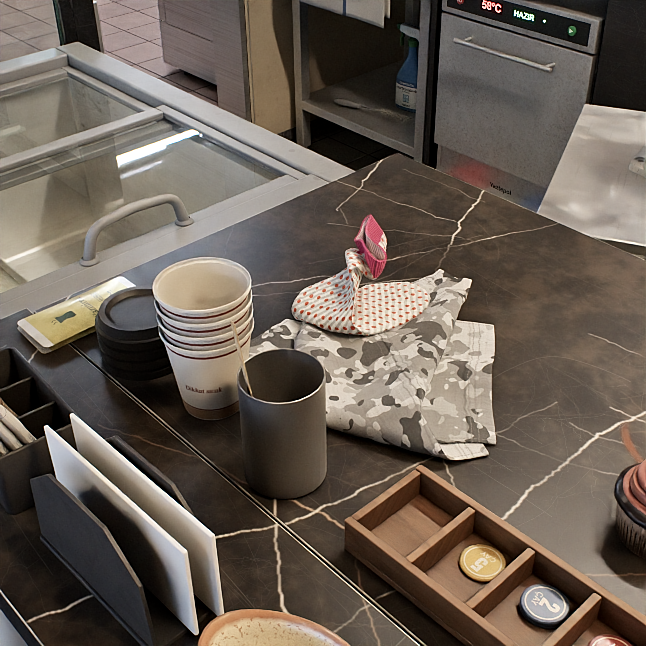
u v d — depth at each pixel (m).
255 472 0.656
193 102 1.305
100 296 0.857
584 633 0.562
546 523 0.641
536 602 0.573
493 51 2.324
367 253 0.797
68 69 1.464
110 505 0.580
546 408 0.738
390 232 0.965
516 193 2.538
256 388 0.668
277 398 0.683
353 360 0.770
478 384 0.747
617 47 2.098
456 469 0.685
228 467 0.690
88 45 1.562
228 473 0.685
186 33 3.666
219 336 0.674
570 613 0.574
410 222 0.981
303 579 0.606
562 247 0.936
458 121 2.563
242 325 0.684
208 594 0.573
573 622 0.544
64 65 1.478
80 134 1.233
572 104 2.263
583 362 0.785
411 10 3.280
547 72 2.280
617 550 0.621
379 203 1.016
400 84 2.981
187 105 1.296
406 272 0.903
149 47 4.138
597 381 0.764
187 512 0.548
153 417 0.737
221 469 0.688
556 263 0.911
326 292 0.823
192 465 0.692
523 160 2.447
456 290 0.851
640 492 0.600
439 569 0.603
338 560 0.618
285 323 0.833
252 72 3.017
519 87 2.362
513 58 2.286
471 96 2.492
